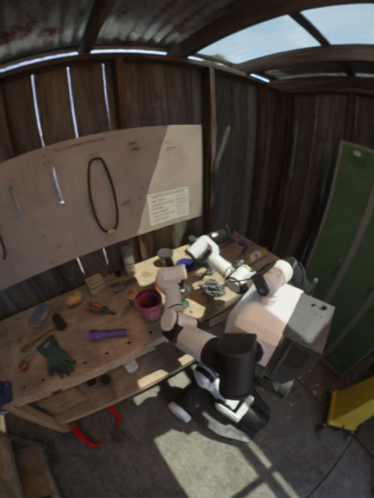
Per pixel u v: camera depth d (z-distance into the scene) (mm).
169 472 967
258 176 1608
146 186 1115
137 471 971
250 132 1363
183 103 993
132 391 1284
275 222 2047
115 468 978
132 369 1366
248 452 1030
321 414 1122
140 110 910
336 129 1039
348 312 1151
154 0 305
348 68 541
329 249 1176
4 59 379
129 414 1338
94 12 279
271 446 1030
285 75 1071
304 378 1419
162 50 771
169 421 1291
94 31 373
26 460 834
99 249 1290
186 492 836
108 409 1364
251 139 1410
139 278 1284
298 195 1702
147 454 1081
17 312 1153
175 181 1194
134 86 801
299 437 1028
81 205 974
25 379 732
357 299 1059
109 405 1254
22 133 662
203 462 1015
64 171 826
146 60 691
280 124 1377
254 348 416
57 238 992
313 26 298
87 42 440
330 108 972
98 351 882
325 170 1328
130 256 1212
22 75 459
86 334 959
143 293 1031
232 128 1266
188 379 1570
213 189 1405
